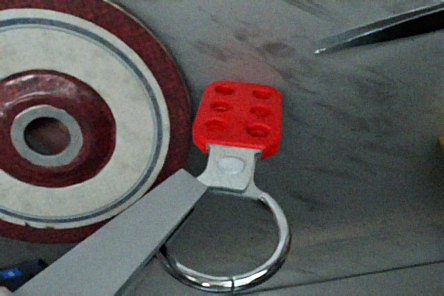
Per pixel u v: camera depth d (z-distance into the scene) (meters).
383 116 0.211
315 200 0.253
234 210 0.268
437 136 0.214
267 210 0.143
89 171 0.218
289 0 0.181
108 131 0.209
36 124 0.225
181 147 0.222
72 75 0.194
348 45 0.178
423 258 0.273
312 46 0.193
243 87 0.204
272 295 0.311
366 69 0.196
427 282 0.265
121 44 0.191
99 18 0.185
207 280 0.115
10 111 0.191
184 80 0.211
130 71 0.198
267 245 0.286
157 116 0.211
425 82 0.196
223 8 0.187
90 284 0.088
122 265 0.097
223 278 0.116
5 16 0.177
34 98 0.191
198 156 0.244
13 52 0.185
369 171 0.234
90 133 0.203
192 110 0.224
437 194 0.238
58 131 0.229
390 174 0.233
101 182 0.223
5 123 0.194
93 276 0.090
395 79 0.198
